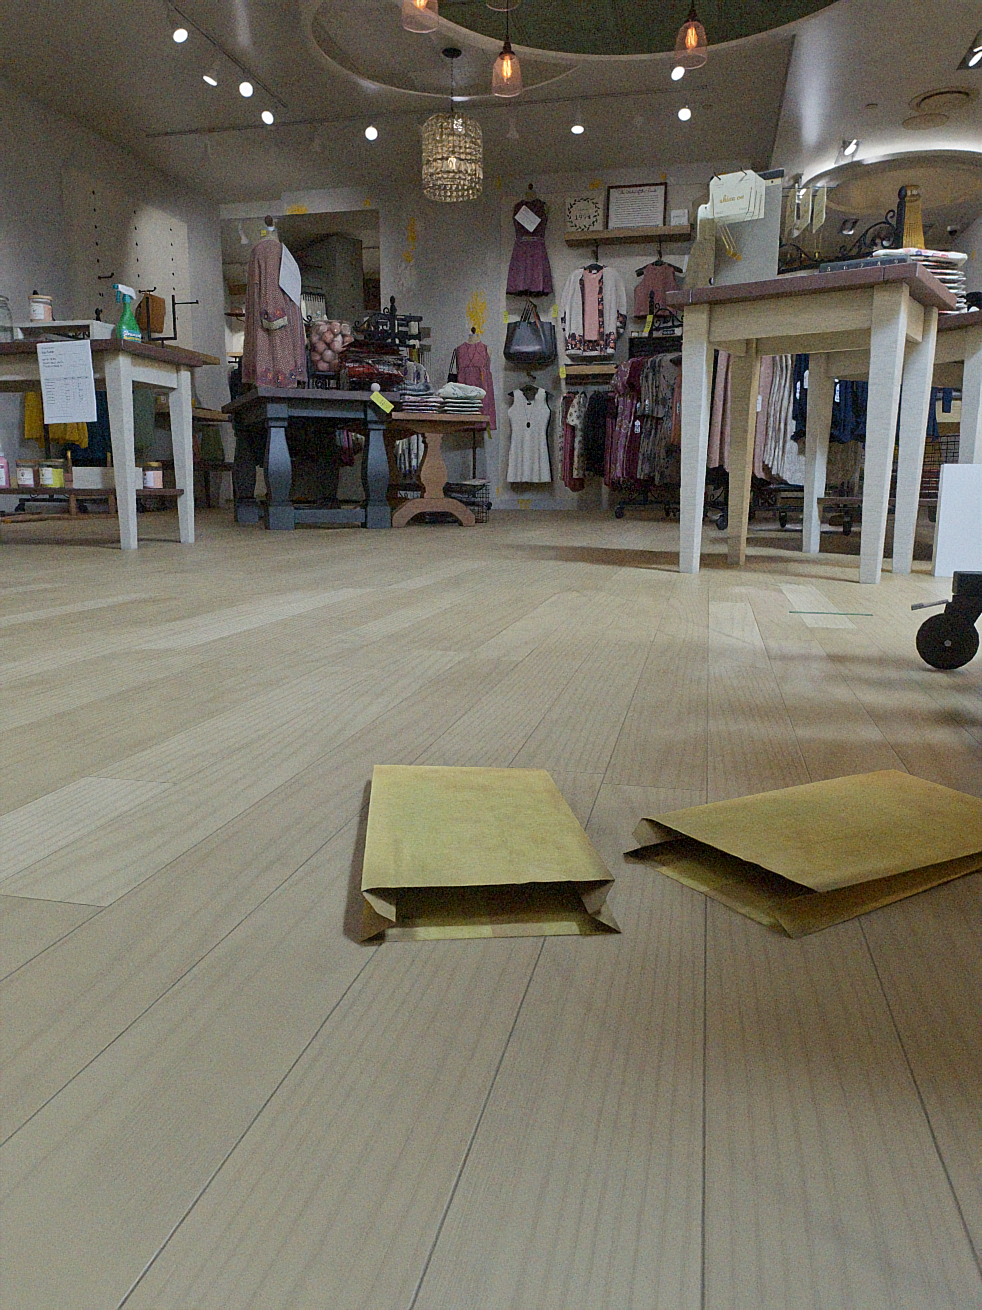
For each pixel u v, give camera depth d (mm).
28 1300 280
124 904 543
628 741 894
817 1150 344
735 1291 284
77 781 768
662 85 7130
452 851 568
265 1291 283
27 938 502
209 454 9266
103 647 1400
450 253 9481
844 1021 427
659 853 621
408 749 865
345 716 987
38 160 7466
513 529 5229
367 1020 427
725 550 3571
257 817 686
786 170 8580
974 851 588
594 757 841
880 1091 378
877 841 596
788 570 2727
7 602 1928
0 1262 293
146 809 703
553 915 530
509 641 1466
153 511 8402
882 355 2251
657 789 753
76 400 3393
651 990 453
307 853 620
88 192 7947
